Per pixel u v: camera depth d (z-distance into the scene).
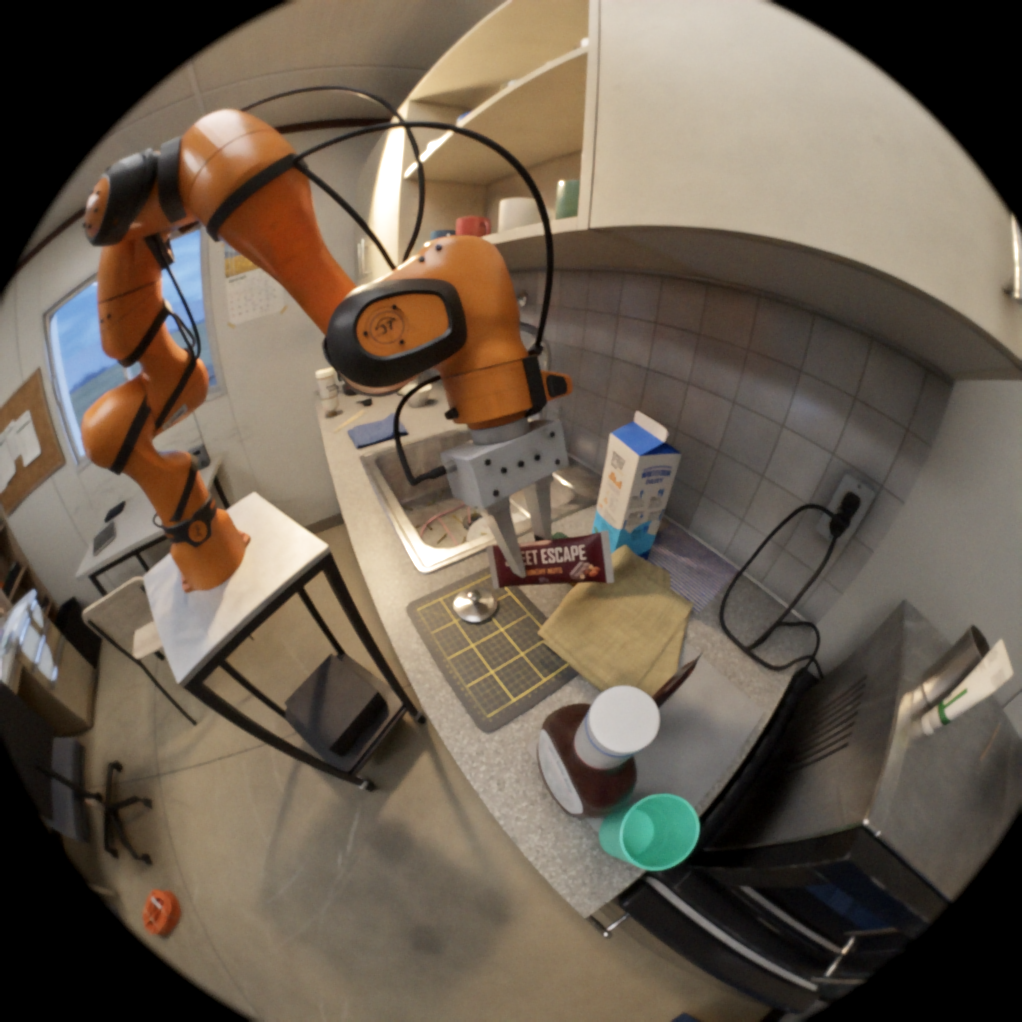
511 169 0.559
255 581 0.439
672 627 0.469
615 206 0.230
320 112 0.447
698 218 0.178
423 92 0.329
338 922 0.371
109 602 0.429
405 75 0.370
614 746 0.140
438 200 0.660
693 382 0.541
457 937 0.430
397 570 0.544
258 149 0.075
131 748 0.485
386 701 0.953
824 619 0.443
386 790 0.855
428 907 0.516
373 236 0.185
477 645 0.440
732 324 0.429
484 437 0.304
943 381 0.163
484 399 0.271
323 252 0.222
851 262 0.104
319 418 1.122
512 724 0.355
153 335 0.186
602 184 0.223
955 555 0.199
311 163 0.688
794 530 0.462
